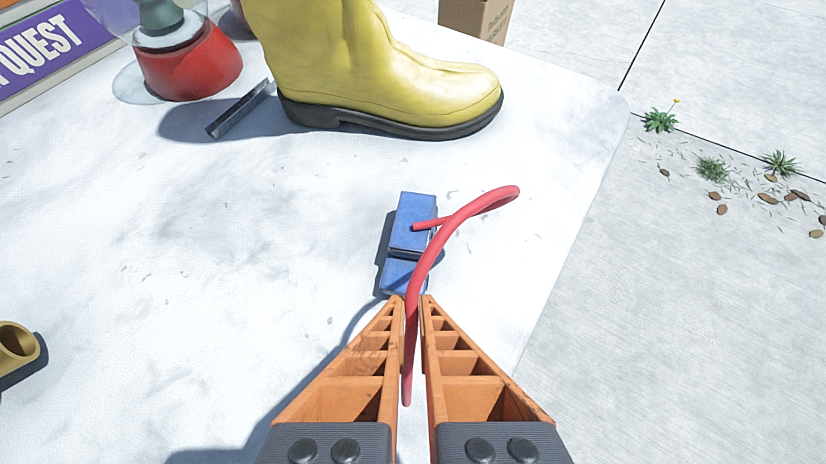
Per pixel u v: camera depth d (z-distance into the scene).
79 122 0.310
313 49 0.231
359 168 0.275
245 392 0.194
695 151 1.225
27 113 0.317
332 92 0.264
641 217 1.092
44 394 0.196
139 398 0.194
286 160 0.281
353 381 0.069
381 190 0.264
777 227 1.063
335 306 0.218
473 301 0.218
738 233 1.056
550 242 0.238
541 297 0.219
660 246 1.040
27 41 0.305
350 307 0.218
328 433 0.054
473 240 0.240
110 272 0.234
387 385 0.067
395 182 0.267
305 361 0.202
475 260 0.232
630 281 0.986
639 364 0.874
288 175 0.273
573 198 0.256
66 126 0.307
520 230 0.243
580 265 1.014
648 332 0.913
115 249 0.243
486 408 0.069
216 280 0.229
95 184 0.273
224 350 0.206
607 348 0.895
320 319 0.214
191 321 0.215
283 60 0.241
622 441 0.792
